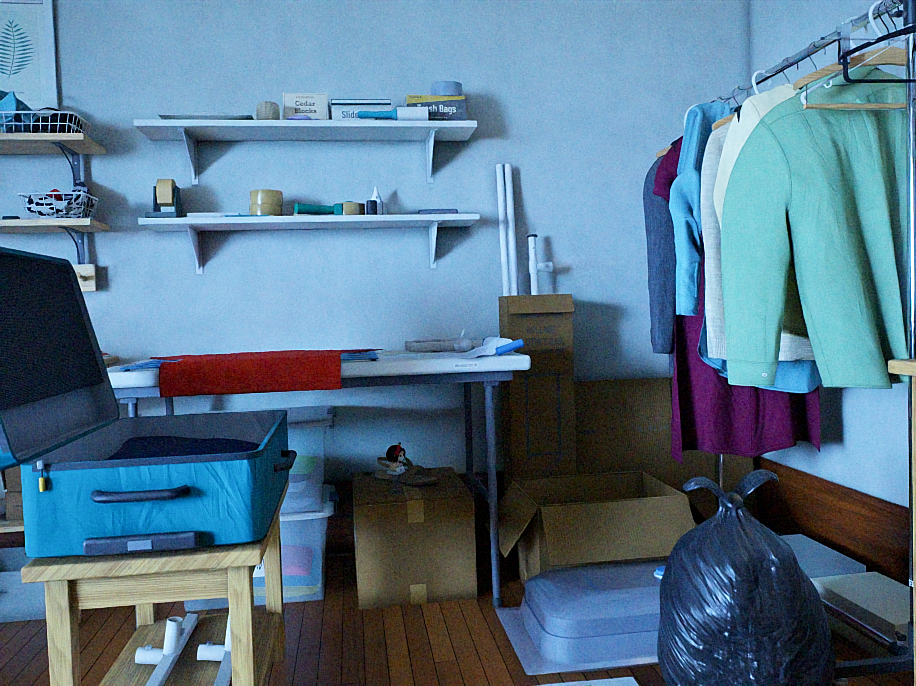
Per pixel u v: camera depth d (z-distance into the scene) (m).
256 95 2.682
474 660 1.917
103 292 2.632
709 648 1.510
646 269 2.916
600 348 2.901
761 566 1.524
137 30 2.616
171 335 2.670
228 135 2.590
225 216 2.482
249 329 2.708
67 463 1.321
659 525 2.195
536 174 2.839
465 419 2.688
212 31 2.652
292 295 2.726
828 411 2.544
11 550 2.501
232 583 1.391
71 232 2.609
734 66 2.937
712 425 2.307
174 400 2.680
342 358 2.151
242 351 2.707
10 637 2.150
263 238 2.703
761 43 2.862
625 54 2.872
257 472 1.384
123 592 1.374
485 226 2.818
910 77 1.609
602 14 2.853
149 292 2.654
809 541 2.424
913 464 1.387
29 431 1.522
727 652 1.502
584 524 2.173
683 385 2.366
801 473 2.699
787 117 1.730
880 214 1.730
